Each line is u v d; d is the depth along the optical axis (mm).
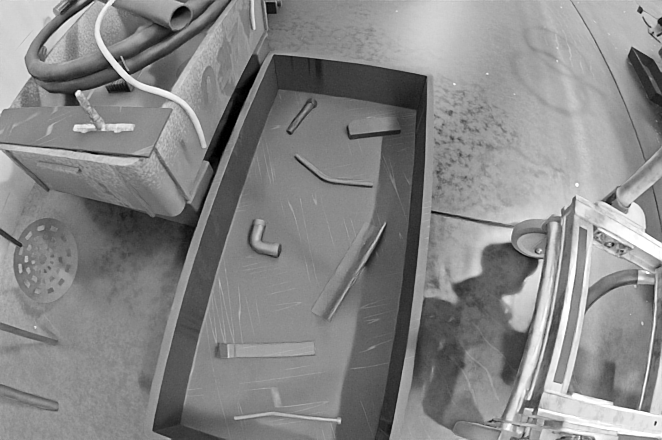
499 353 585
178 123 502
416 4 1057
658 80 973
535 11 1109
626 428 269
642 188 359
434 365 582
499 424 387
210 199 593
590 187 743
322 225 698
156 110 438
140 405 541
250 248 678
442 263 667
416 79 741
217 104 632
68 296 628
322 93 845
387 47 940
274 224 700
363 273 656
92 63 423
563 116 846
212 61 563
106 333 599
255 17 704
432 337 605
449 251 677
